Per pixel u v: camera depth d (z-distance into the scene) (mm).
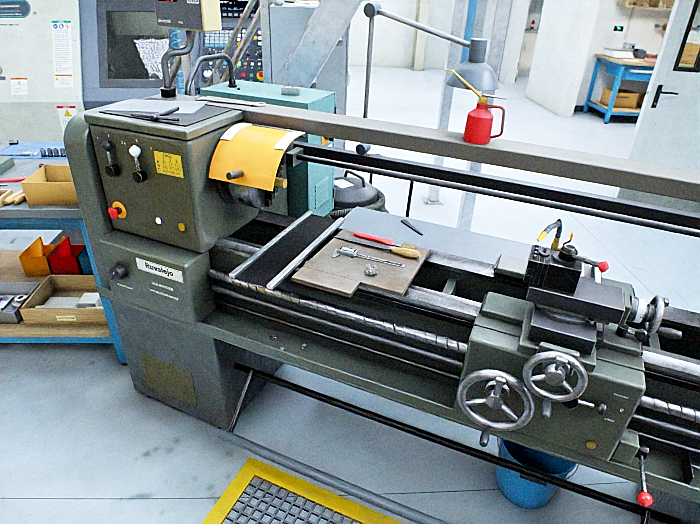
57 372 2260
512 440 1322
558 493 1807
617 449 1193
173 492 1759
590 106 7444
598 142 6010
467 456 1945
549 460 1841
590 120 7013
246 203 1570
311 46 2579
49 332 2208
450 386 1489
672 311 1359
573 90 6962
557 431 1232
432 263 1571
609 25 6836
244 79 3564
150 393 2095
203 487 1783
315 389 2238
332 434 2019
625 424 1139
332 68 3476
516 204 4191
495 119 6792
